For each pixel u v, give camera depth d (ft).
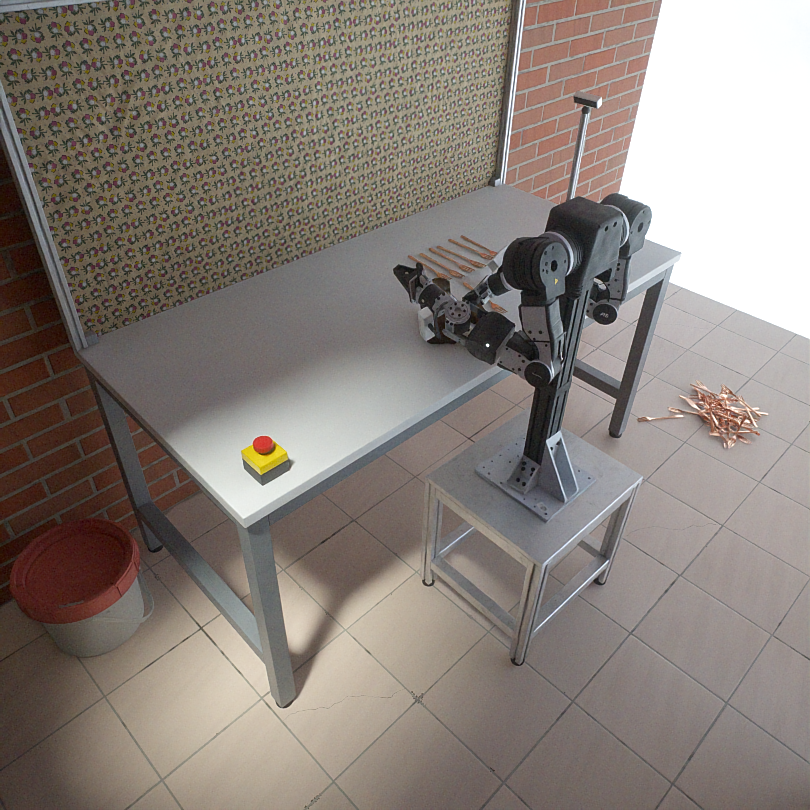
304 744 5.887
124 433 6.363
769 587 7.239
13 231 5.302
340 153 6.801
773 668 6.530
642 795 5.637
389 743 5.910
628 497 6.282
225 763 5.753
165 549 7.433
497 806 5.548
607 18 9.475
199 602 6.937
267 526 4.671
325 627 6.753
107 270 5.698
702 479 8.437
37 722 5.977
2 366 5.731
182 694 6.200
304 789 5.612
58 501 6.752
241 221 6.378
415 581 7.192
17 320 5.642
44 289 5.682
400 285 6.708
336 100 6.471
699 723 6.107
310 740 5.914
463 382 5.549
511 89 7.960
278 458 4.597
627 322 11.129
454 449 8.744
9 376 5.814
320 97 6.333
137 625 6.674
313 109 6.342
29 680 6.267
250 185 6.261
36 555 6.354
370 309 6.360
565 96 9.626
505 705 6.192
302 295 6.522
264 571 4.895
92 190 5.305
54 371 6.083
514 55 7.725
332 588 7.102
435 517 6.453
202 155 5.798
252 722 6.021
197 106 5.566
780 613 6.998
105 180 5.338
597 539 7.679
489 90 7.854
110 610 6.099
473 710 6.150
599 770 5.780
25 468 6.326
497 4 7.310
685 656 6.605
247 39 5.590
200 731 5.951
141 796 5.543
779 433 9.127
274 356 5.761
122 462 6.506
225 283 6.584
